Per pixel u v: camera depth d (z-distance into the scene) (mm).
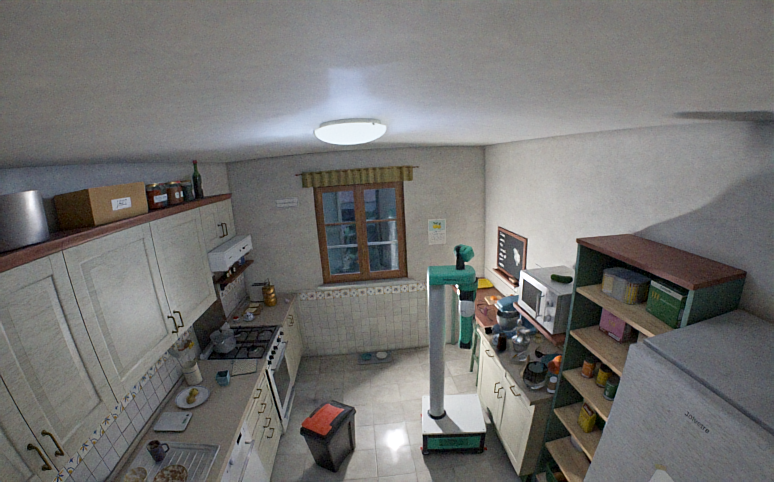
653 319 1130
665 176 1243
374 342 3971
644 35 341
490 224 3584
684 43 335
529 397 1789
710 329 794
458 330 4071
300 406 3010
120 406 1346
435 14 345
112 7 210
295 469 2239
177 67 410
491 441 2451
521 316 2570
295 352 3465
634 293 1266
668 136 1186
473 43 446
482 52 487
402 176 3448
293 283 3672
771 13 195
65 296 863
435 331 2222
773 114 618
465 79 669
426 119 1322
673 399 636
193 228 1930
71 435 758
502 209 3222
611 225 1671
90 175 1312
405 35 413
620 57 445
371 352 3992
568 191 2070
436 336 2231
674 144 1160
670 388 650
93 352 963
